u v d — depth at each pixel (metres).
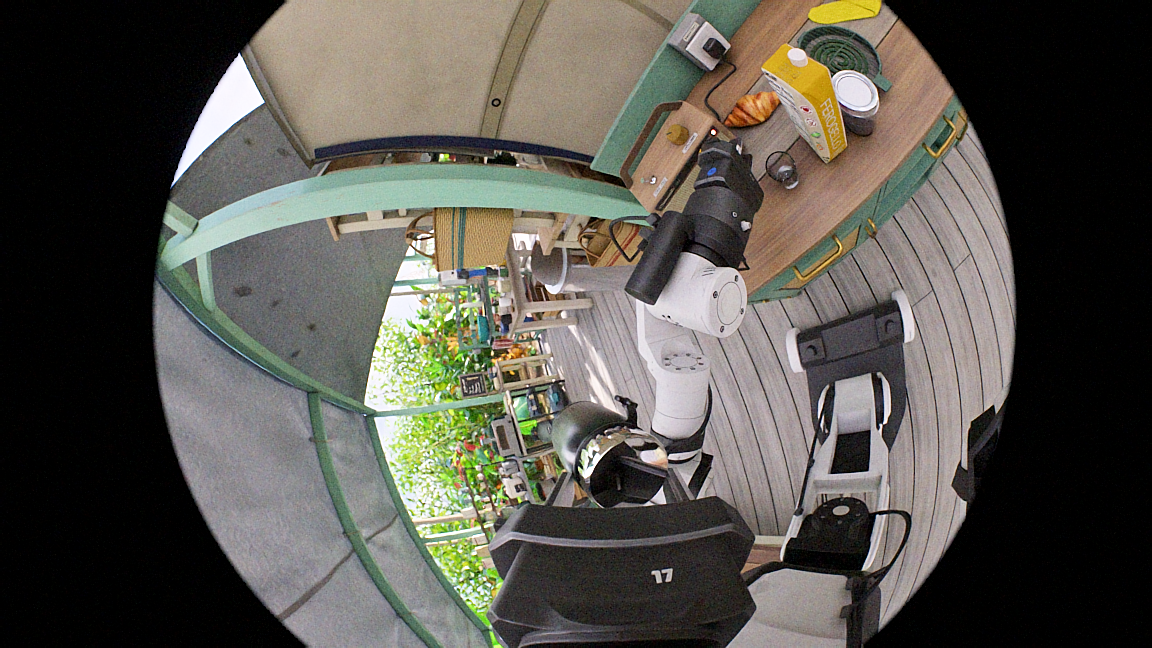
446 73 0.350
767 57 0.194
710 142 0.231
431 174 0.465
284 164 0.509
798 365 0.741
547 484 2.543
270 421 0.536
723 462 1.225
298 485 0.535
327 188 0.313
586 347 2.651
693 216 0.229
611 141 0.479
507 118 0.544
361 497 1.248
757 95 0.236
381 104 0.325
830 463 0.229
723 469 1.215
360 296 2.154
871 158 0.128
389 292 3.147
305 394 1.095
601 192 0.714
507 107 0.514
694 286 0.201
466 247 0.748
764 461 0.975
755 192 0.243
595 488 0.118
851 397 0.292
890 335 0.373
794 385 0.876
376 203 0.427
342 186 0.336
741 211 0.213
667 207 0.404
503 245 0.814
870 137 0.114
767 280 0.340
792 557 0.127
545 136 0.641
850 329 0.535
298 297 1.032
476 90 0.431
